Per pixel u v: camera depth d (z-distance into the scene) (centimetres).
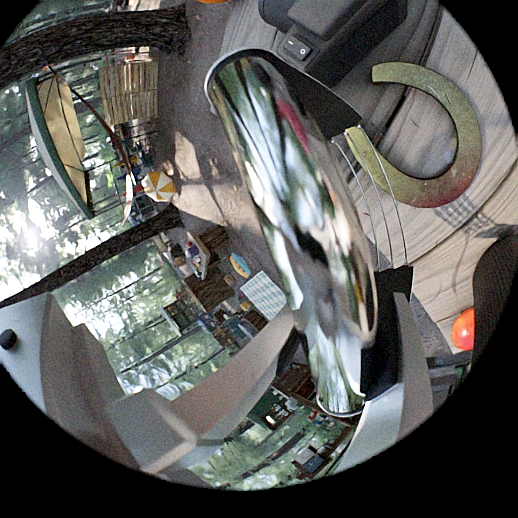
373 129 10.7
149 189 306.7
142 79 181.5
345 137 13.2
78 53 61.9
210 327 786.2
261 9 7.4
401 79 5.9
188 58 130.0
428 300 9.0
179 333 553.4
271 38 12.7
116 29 66.8
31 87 55.2
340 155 14.4
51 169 180.6
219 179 181.0
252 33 13.6
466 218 5.1
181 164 248.3
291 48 7.0
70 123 238.5
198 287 288.8
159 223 357.7
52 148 133.1
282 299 184.0
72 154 275.0
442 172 6.7
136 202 590.2
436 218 8.0
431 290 8.7
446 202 6.6
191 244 210.0
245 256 209.9
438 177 6.8
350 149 13.3
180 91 167.4
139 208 578.6
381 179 11.0
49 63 44.7
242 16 12.7
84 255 247.9
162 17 85.3
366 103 10.1
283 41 7.5
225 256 264.2
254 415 179.3
